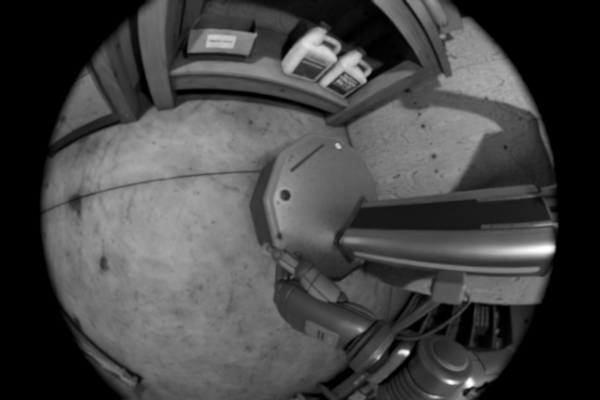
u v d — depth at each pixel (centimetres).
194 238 48.1
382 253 37.0
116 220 29.1
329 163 51.0
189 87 35.6
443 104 38.7
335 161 52.7
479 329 47.5
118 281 26.0
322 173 48.9
